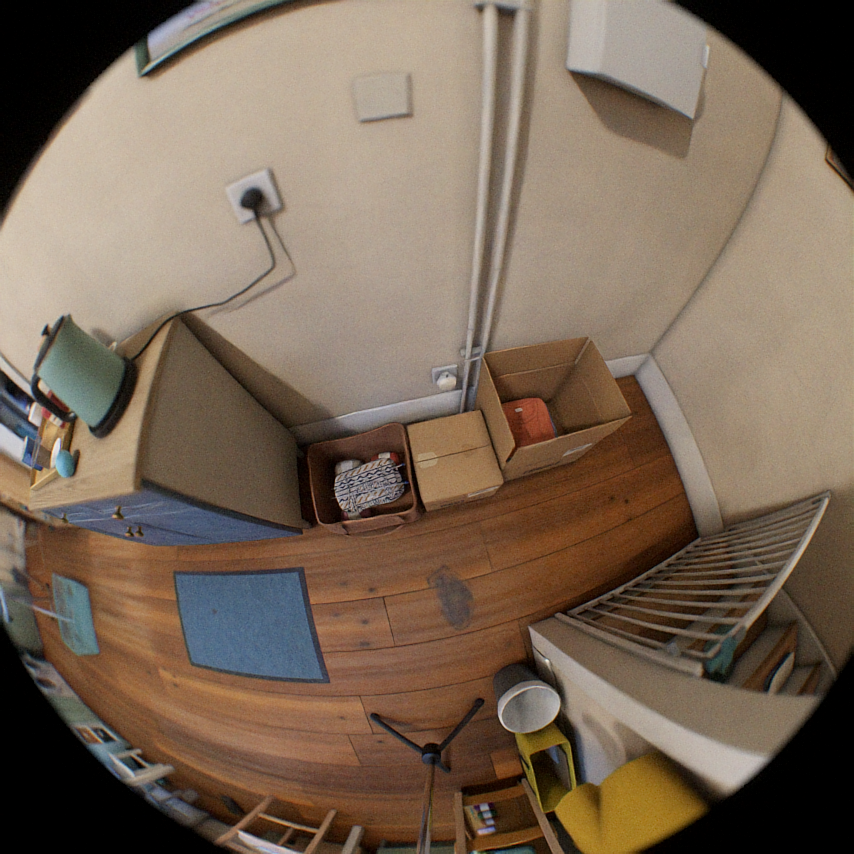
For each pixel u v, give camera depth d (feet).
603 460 3.807
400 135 1.089
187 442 1.569
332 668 2.720
